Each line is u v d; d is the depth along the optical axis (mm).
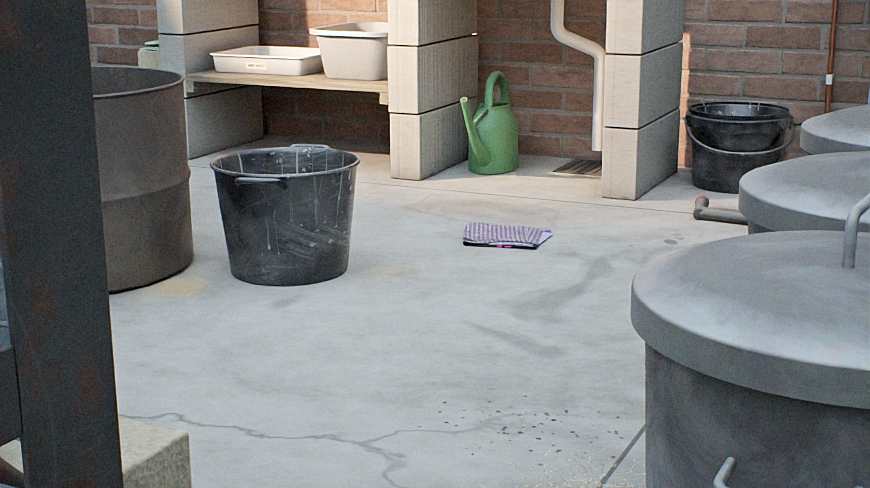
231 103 4175
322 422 1895
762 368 934
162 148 2587
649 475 1125
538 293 2540
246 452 1790
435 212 3253
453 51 3764
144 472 753
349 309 2446
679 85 3651
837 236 1115
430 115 3659
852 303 967
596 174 3703
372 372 2103
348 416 1917
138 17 4597
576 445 1804
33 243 371
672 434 1049
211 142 4096
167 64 3945
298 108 4379
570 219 3164
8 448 766
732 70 3677
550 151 3995
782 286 1008
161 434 785
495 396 1992
